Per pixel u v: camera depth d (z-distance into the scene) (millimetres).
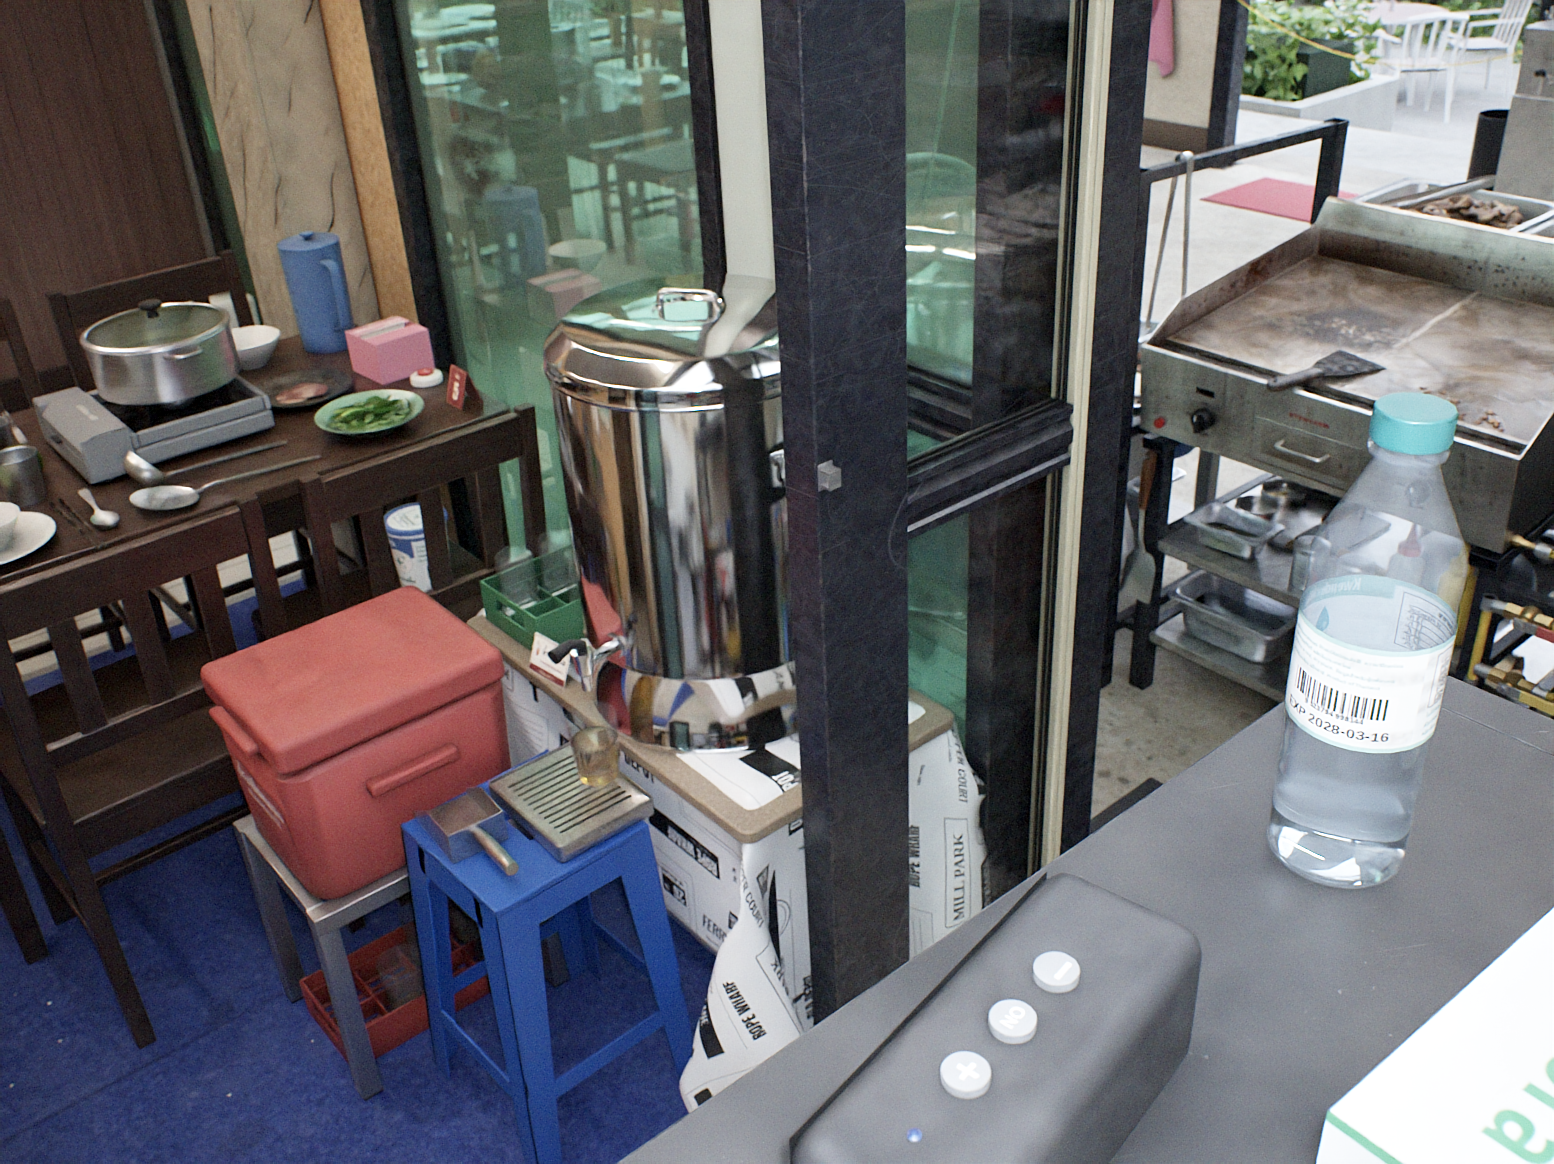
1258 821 715
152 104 4808
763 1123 571
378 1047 2334
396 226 3110
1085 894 568
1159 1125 562
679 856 2169
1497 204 3034
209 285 3292
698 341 1835
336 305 3023
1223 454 2712
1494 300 2748
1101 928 552
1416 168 6733
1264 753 763
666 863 2214
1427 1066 476
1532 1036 485
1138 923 553
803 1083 587
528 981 1983
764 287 2012
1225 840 704
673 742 2069
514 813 2053
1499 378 2499
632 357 1807
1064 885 573
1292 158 6977
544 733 2389
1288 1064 584
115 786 2265
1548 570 2788
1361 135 7321
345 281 3037
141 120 4804
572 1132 2196
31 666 3445
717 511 1875
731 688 2015
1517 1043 482
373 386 2885
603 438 1856
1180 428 2765
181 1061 2354
